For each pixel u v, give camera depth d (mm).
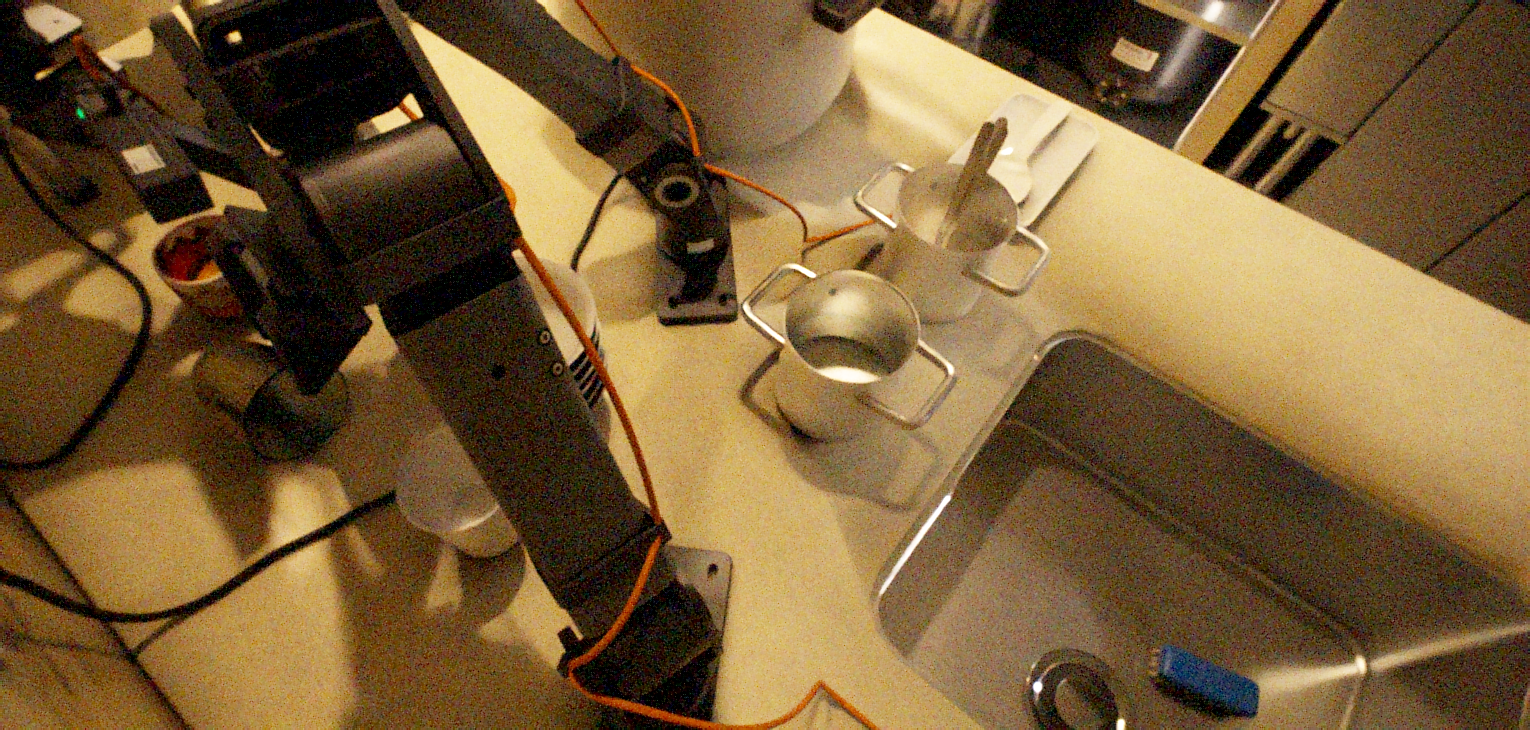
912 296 663
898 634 730
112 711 446
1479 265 1514
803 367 546
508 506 352
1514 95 1307
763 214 758
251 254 510
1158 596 758
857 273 584
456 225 279
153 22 252
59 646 459
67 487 581
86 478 585
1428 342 700
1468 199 1452
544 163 785
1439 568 626
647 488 371
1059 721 692
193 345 653
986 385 659
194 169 400
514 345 320
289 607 539
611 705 395
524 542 363
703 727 408
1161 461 757
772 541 577
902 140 823
